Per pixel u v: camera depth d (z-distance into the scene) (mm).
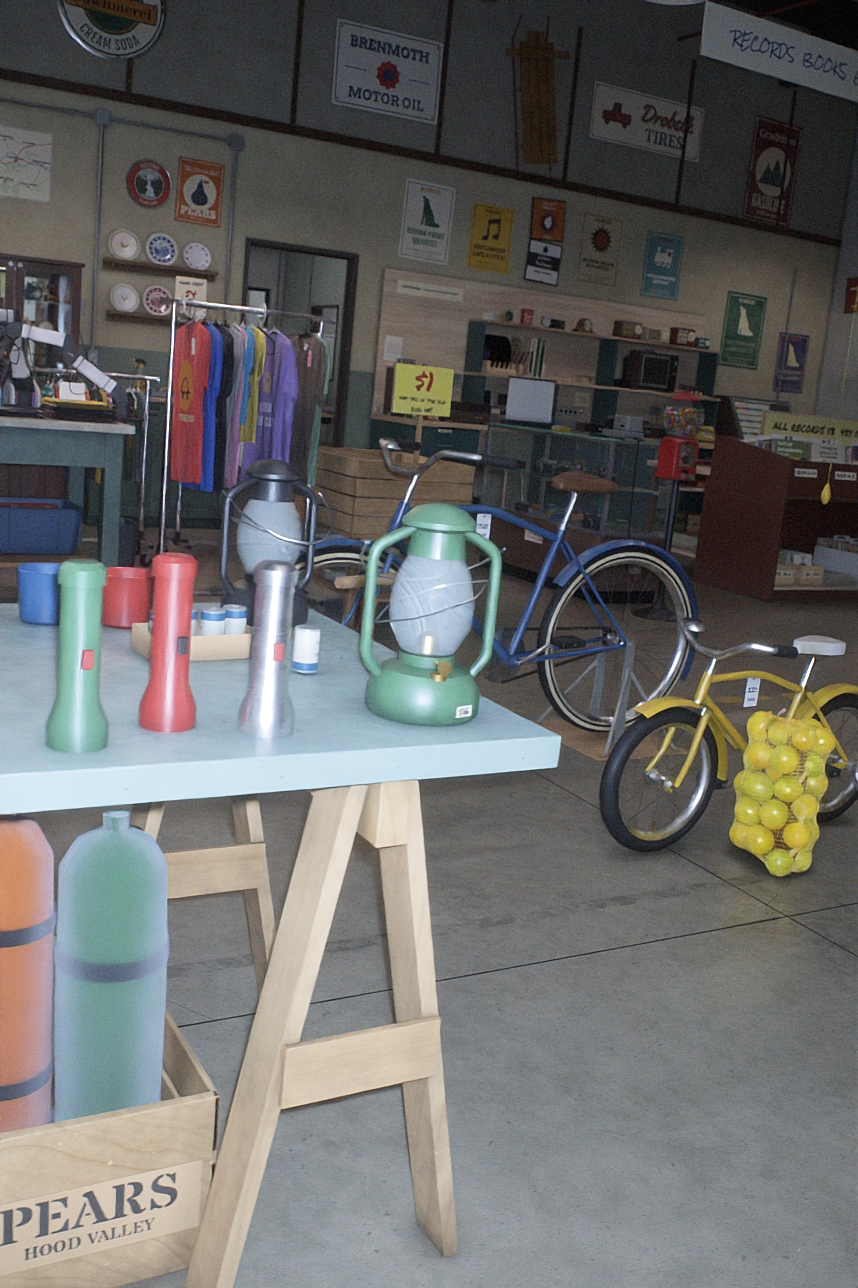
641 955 2581
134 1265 1509
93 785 1159
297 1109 1918
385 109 9045
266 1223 1649
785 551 8206
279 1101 1419
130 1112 1460
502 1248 1645
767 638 6482
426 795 3466
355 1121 1902
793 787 3037
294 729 1347
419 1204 1657
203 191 8541
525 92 9458
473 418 9373
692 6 10141
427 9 9025
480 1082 2045
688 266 10748
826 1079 2152
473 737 1384
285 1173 1759
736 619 6993
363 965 2419
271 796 3333
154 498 8364
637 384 10340
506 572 7872
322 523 5776
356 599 3687
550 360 10234
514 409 7929
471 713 1439
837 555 8547
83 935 1463
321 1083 1433
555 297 10114
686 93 10315
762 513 7794
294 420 5635
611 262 10342
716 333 11076
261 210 8779
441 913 2695
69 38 7884
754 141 10774
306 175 8879
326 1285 1544
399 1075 1488
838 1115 2041
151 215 8411
